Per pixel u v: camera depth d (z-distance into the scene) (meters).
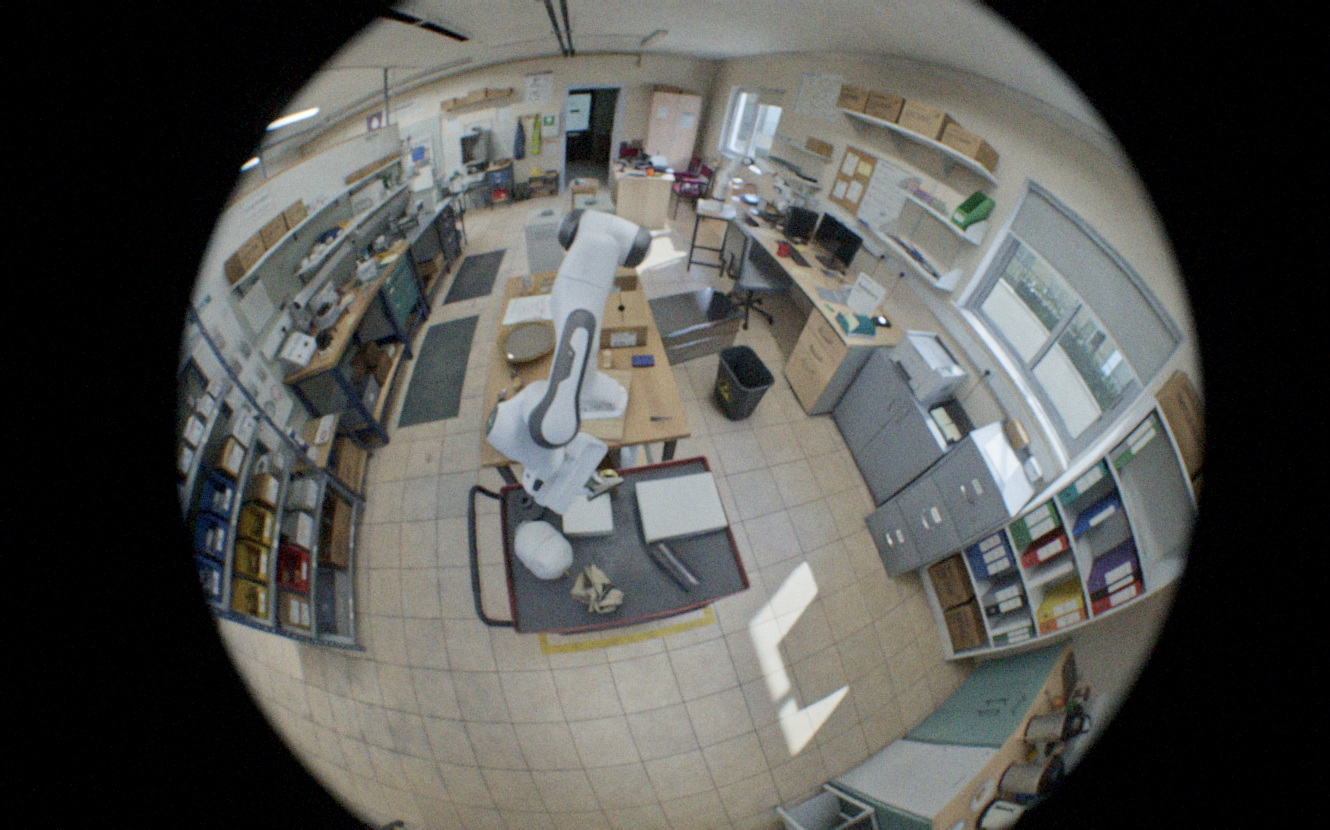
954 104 0.878
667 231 3.977
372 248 1.775
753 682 1.367
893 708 1.246
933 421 1.582
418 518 1.524
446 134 2.885
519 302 1.481
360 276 1.397
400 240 1.863
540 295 1.541
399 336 1.941
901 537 1.677
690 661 1.408
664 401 1.262
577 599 0.836
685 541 0.992
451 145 3.109
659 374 1.336
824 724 1.214
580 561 0.902
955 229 1.230
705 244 3.876
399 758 0.587
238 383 0.385
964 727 0.766
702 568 0.950
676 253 3.607
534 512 0.914
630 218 3.768
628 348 1.395
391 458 1.679
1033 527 0.988
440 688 1.002
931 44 0.525
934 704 1.223
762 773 1.025
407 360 2.166
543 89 2.967
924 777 0.592
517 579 0.829
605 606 0.800
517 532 0.817
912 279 1.866
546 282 1.614
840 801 0.814
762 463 2.153
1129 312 0.434
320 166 0.669
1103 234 0.424
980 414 1.571
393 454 1.698
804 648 1.497
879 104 1.240
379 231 1.837
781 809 0.856
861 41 0.943
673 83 3.486
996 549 1.217
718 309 2.451
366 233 1.594
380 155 1.369
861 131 1.737
